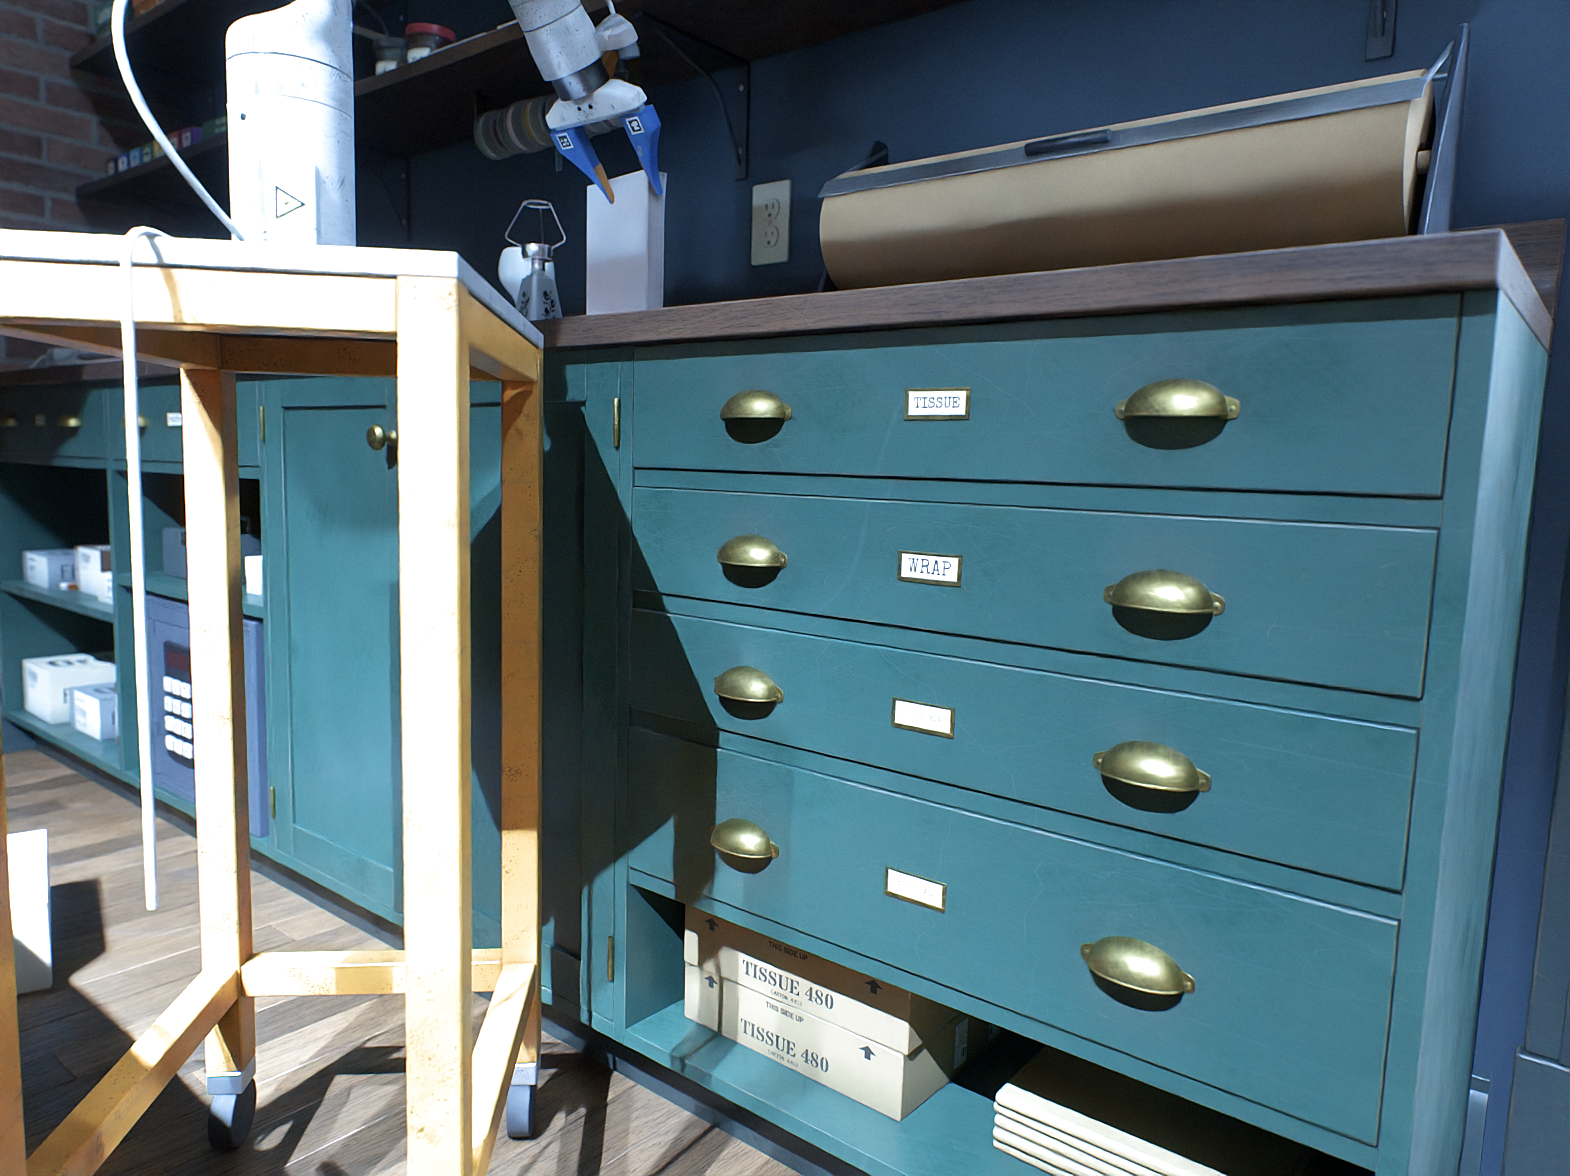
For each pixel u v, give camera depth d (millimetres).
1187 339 761
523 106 1622
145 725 656
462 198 2031
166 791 1983
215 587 1069
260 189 818
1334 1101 736
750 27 1445
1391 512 692
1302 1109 749
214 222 2660
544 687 1258
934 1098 1089
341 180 850
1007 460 855
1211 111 990
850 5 1366
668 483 1102
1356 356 694
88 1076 1268
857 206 1208
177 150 2208
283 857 1696
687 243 1677
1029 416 841
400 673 1441
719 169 1624
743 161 1584
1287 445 724
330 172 840
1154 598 765
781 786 1030
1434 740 682
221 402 1050
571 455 1198
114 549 2045
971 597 885
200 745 1086
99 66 2522
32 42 2493
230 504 1074
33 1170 797
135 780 2062
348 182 859
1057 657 845
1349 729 713
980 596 880
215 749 1088
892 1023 1047
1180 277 741
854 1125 1041
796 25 1434
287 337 1064
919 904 938
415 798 711
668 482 1102
